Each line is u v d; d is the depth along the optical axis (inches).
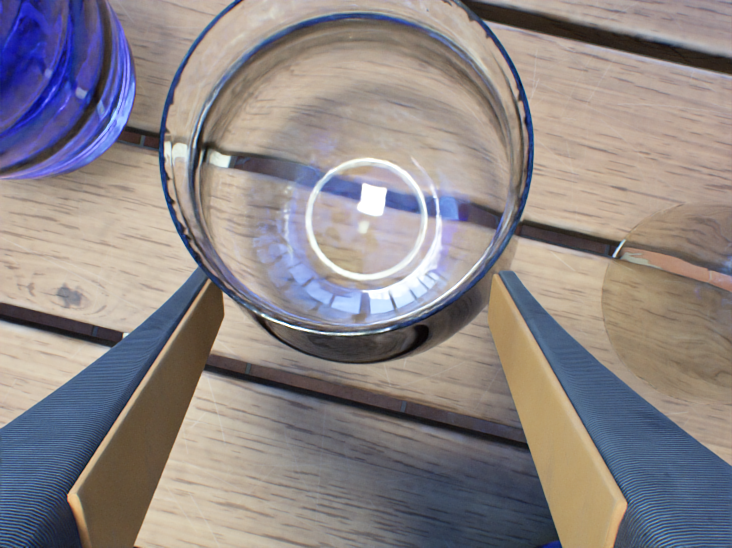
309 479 8.22
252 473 8.24
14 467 2.58
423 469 8.19
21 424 2.86
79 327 37.40
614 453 2.80
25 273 8.39
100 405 3.02
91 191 8.39
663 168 8.21
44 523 2.36
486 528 8.15
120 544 2.95
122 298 8.34
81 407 3.00
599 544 2.70
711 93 8.21
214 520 8.24
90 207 8.39
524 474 8.15
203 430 8.27
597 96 8.25
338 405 8.28
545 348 3.75
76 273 8.37
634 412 3.09
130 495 3.07
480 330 8.21
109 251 8.36
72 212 8.39
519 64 8.29
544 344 3.79
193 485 8.26
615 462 2.75
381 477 8.20
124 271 8.35
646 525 2.42
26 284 8.38
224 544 8.23
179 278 8.33
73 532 2.54
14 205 8.41
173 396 3.75
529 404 3.85
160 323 3.91
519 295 4.50
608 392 3.26
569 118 8.25
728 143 8.19
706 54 8.36
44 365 8.35
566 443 3.15
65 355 8.34
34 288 8.38
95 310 8.35
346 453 8.22
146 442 3.28
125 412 3.04
